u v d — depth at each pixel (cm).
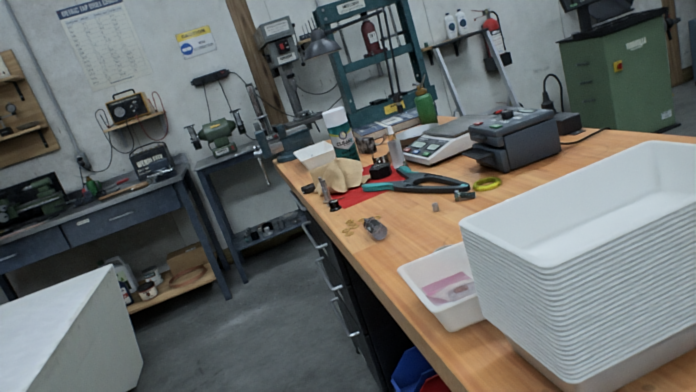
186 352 267.0
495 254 38.2
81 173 325.0
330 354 221.3
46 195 308.2
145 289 309.9
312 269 320.5
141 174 326.3
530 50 411.1
